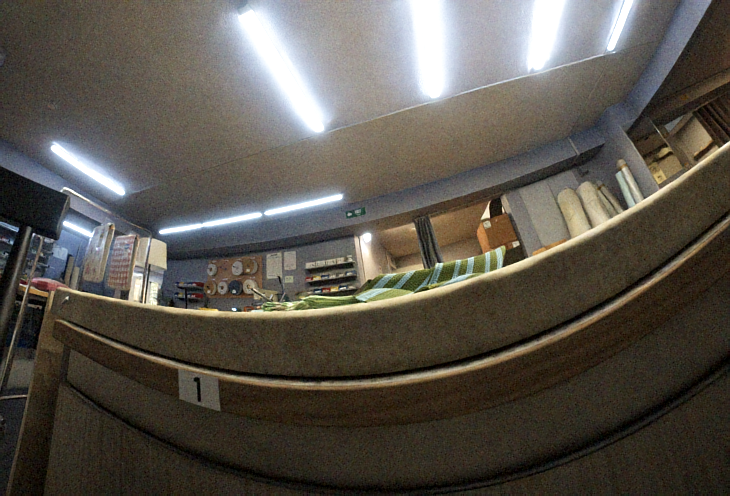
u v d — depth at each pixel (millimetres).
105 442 102
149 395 155
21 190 124
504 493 63
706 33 1693
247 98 1878
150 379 129
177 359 164
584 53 1934
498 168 3292
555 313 124
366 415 103
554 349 97
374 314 161
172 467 95
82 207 2430
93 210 2608
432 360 132
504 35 1732
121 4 1063
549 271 142
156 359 144
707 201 106
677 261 90
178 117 1883
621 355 99
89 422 114
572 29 1707
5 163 1399
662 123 2985
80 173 2198
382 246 5951
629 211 142
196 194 2910
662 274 91
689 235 103
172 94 1691
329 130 2324
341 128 2303
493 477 74
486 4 1517
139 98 1635
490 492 67
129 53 1328
